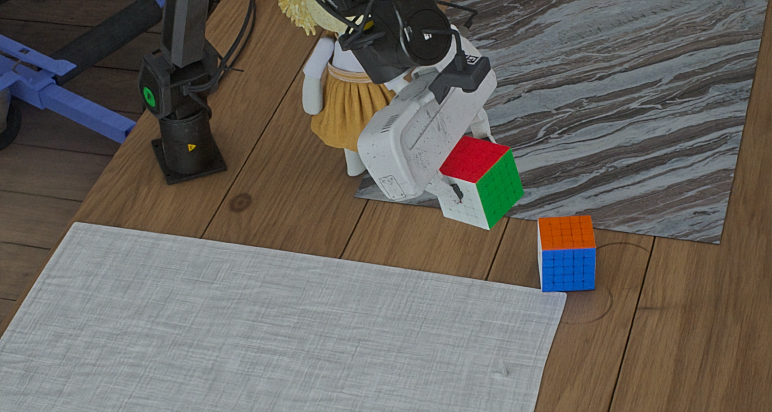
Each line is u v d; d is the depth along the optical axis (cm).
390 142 160.8
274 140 220.1
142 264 201.4
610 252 197.5
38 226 331.7
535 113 220.5
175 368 186.6
